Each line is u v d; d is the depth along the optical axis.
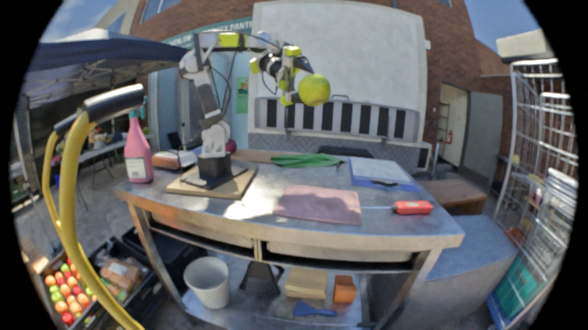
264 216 0.389
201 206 0.407
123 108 0.154
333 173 0.660
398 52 1.728
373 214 0.404
